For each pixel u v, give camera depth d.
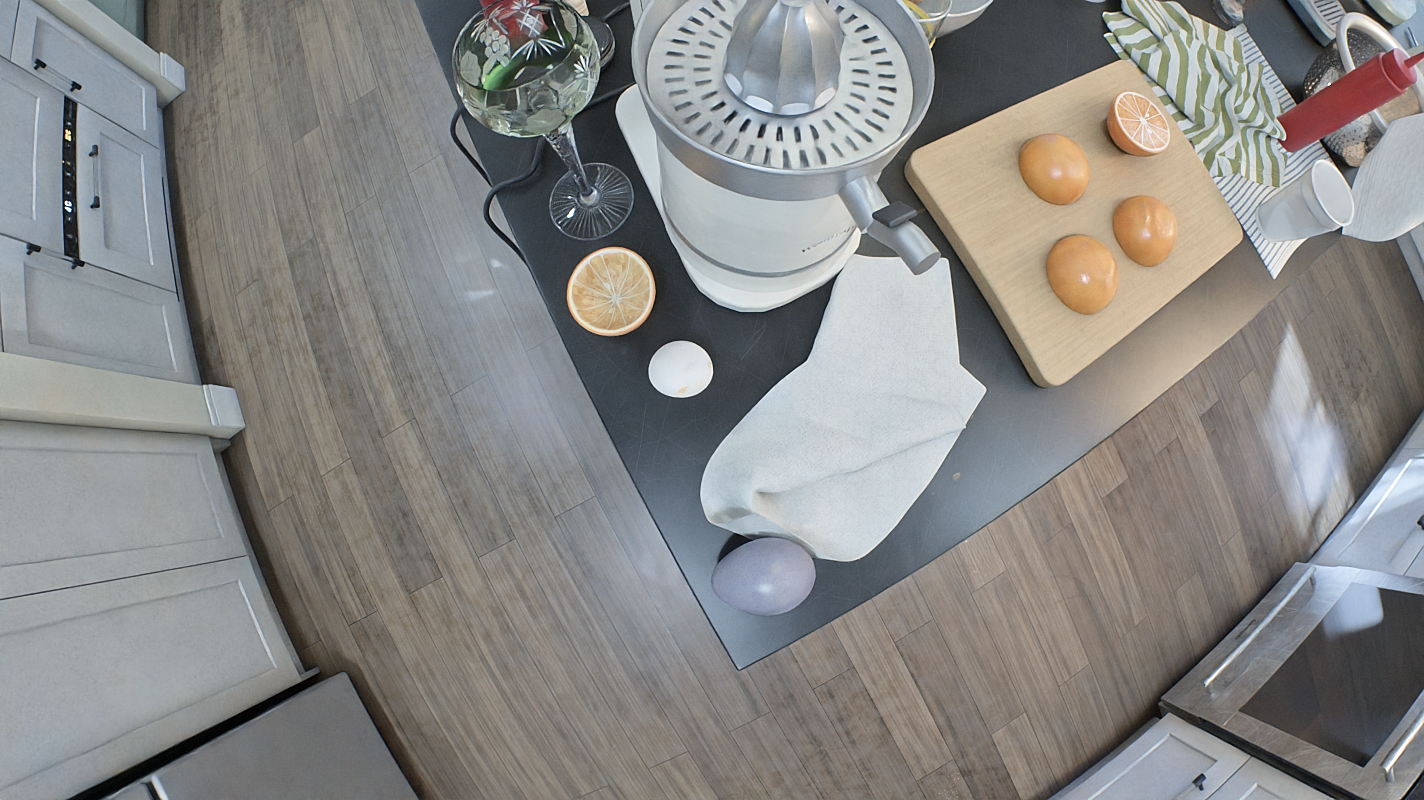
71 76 0.975
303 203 1.416
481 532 1.320
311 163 1.432
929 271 0.449
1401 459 1.233
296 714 0.966
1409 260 1.447
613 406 0.436
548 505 1.330
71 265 0.898
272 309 1.379
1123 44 0.476
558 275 0.447
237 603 1.093
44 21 0.877
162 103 1.448
